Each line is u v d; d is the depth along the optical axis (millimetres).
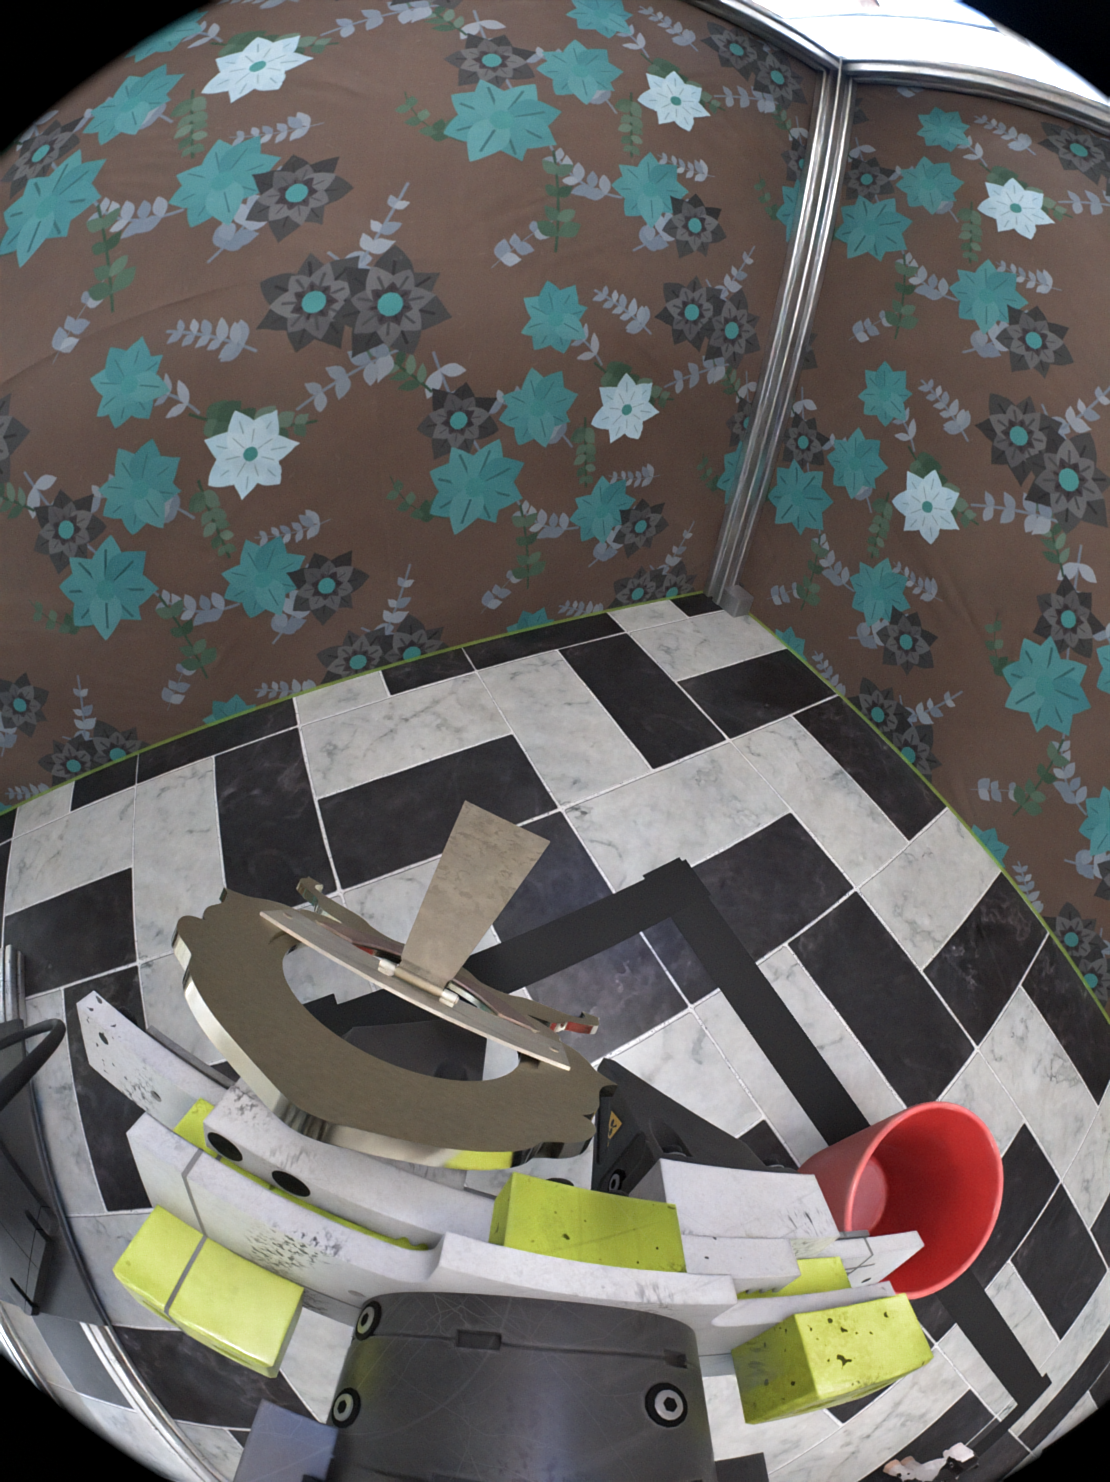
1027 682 330
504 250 250
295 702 435
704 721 475
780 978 317
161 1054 65
